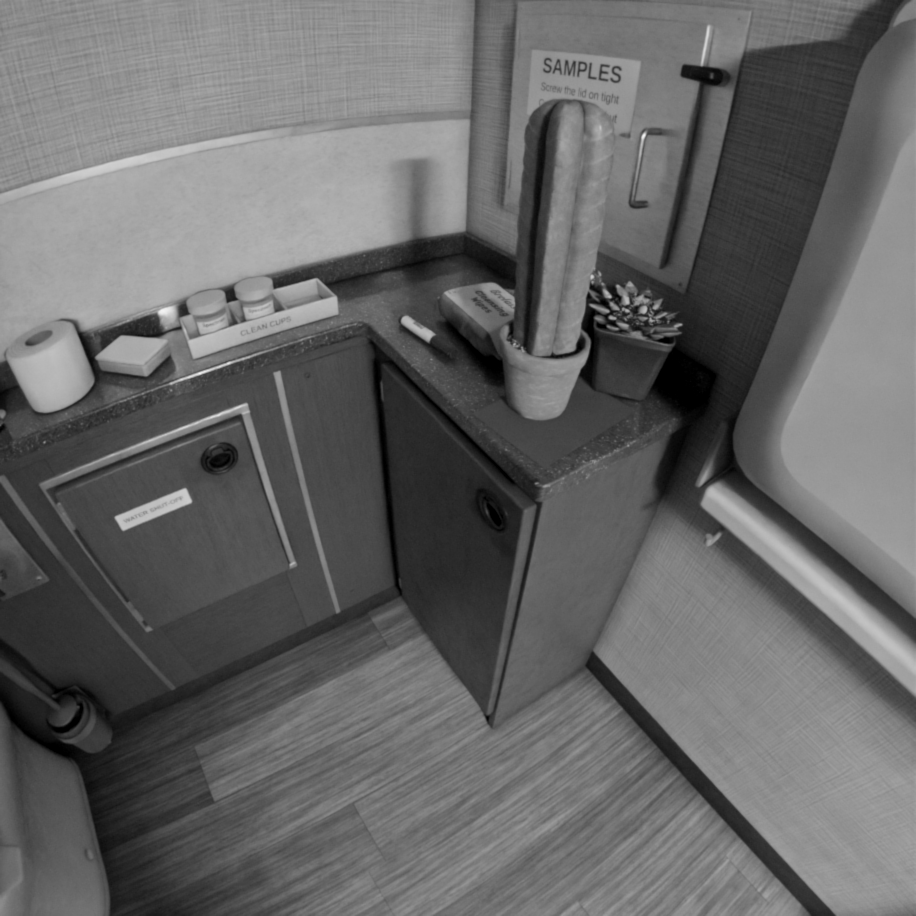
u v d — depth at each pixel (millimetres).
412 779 1071
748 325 610
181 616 965
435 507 868
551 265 513
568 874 919
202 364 731
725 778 943
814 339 436
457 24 761
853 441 433
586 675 1277
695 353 700
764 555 607
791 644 709
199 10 550
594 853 951
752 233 554
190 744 1079
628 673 1137
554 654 1054
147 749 1053
